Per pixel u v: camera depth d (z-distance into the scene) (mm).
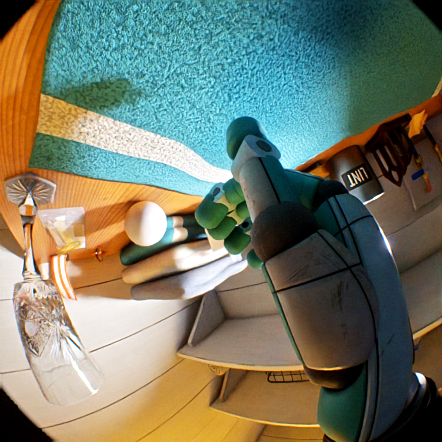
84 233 238
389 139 219
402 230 350
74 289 335
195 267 363
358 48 62
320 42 63
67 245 216
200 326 593
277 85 104
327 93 119
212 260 408
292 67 87
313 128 183
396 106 148
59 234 182
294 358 293
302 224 50
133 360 364
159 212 212
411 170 311
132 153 124
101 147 99
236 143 82
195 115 114
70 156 86
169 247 354
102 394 210
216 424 373
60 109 52
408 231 335
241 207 133
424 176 260
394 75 82
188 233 339
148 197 224
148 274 351
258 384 515
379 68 78
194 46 60
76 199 145
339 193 62
